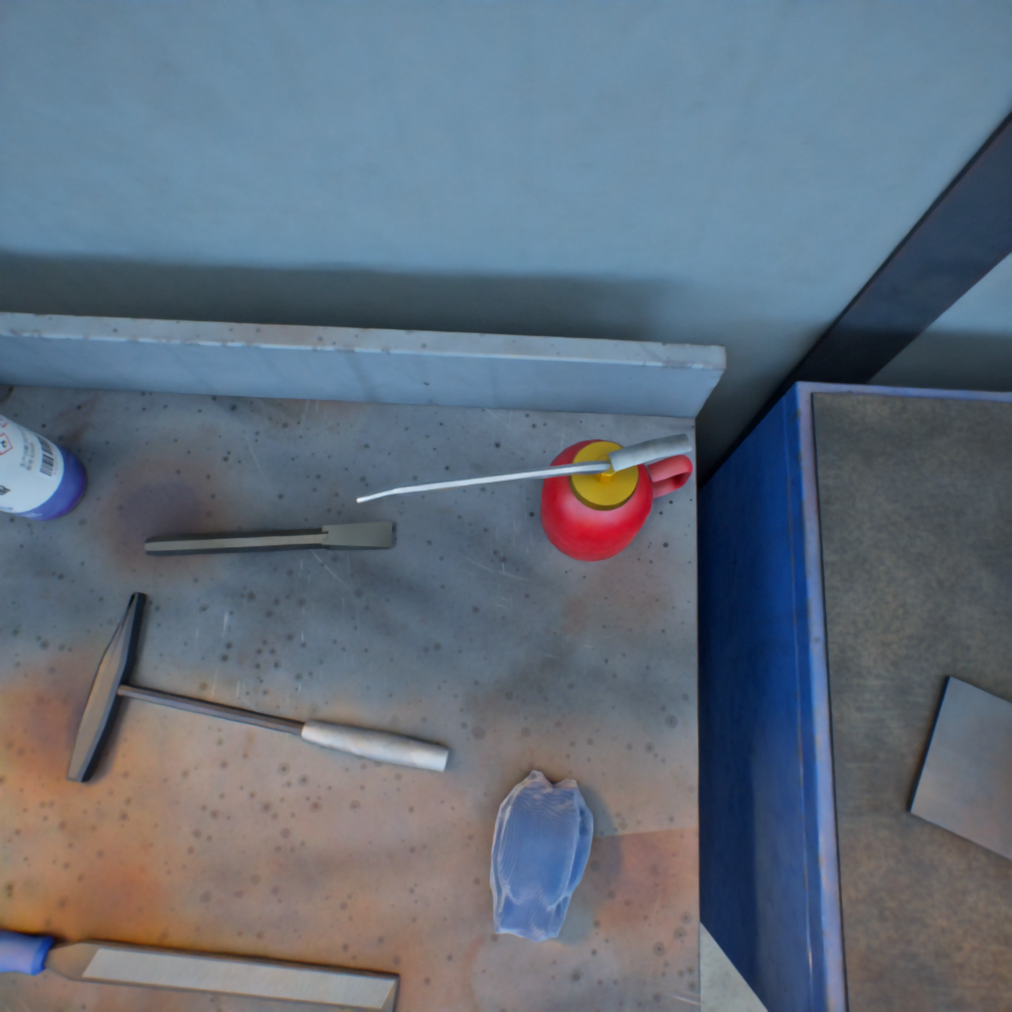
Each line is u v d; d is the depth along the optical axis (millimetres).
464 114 422
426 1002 487
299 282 614
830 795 480
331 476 593
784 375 736
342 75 399
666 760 531
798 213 491
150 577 571
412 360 526
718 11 349
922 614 510
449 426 605
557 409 602
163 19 371
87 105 431
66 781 528
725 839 683
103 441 603
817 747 489
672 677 547
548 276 585
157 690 537
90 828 519
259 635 558
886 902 459
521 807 485
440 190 489
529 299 621
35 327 522
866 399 556
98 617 562
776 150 436
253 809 522
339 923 501
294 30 373
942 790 472
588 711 541
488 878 509
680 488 589
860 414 553
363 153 458
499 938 498
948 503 533
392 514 584
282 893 507
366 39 376
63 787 527
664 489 561
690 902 504
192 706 529
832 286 574
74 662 552
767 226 506
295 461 597
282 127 440
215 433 605
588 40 369
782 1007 518
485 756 532
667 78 389
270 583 569
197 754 533
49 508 562
